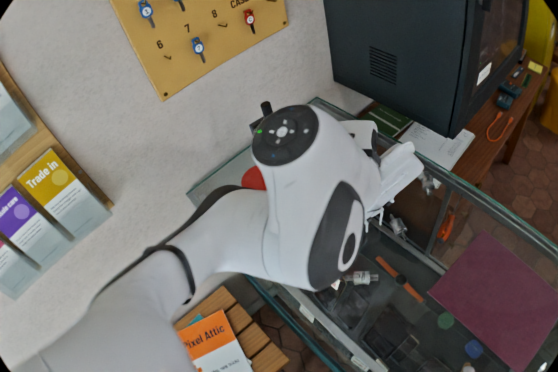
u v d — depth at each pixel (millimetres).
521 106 1135
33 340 794
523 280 576
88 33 535
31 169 573
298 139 291
